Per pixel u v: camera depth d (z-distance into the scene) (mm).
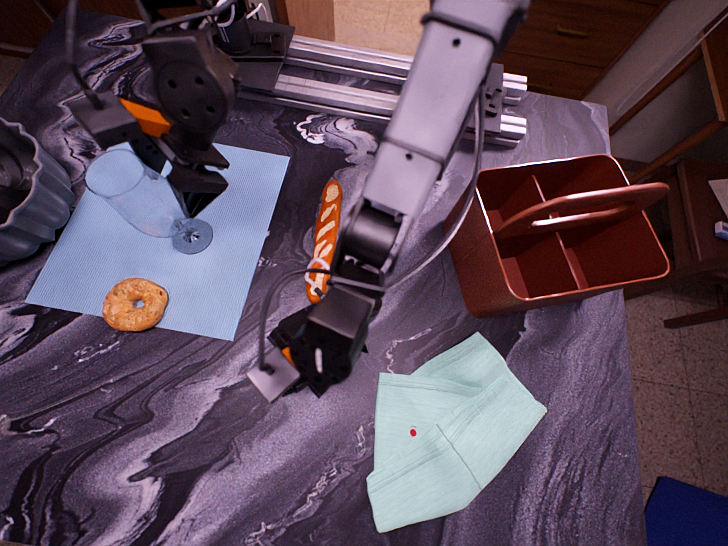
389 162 252
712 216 925
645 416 1173
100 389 444
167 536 396
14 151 517
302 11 1078
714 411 1192
